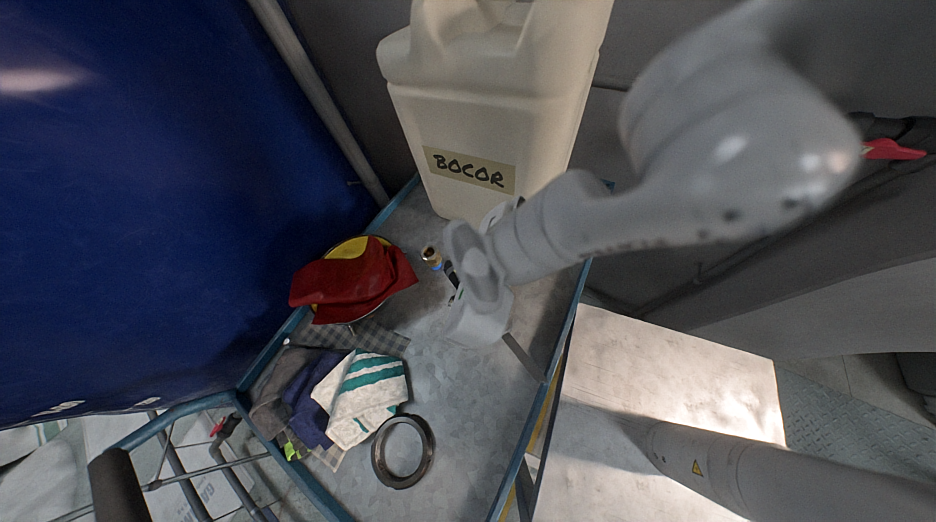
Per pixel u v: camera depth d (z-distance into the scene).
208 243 0.384
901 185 0.329
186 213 0.341
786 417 0.841
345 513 0.298
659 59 0.096
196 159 0.332
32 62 0.194
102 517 0.196
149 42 0.247
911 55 0.061
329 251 0.458
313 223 0.583
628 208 0.102
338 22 0.654
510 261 0.193
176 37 0.269
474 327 0.212
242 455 0.991
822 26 0.066
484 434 0.340
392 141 1.041
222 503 0.888
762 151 0.064
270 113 0.433
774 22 0.070
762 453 0.193
